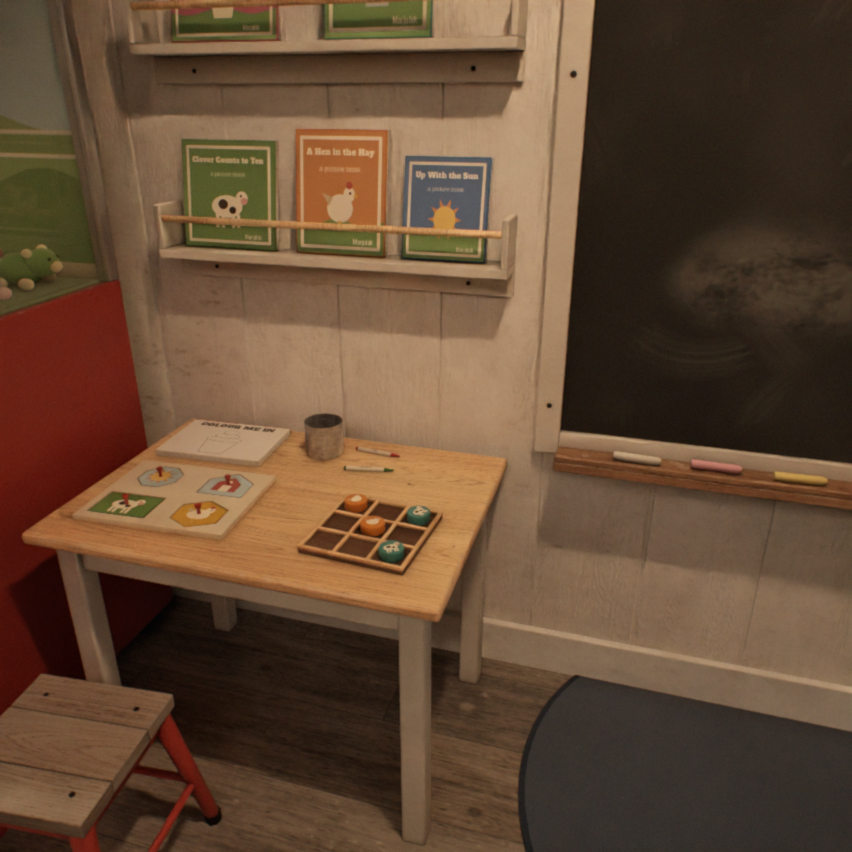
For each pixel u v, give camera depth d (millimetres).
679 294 1218
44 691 1145
